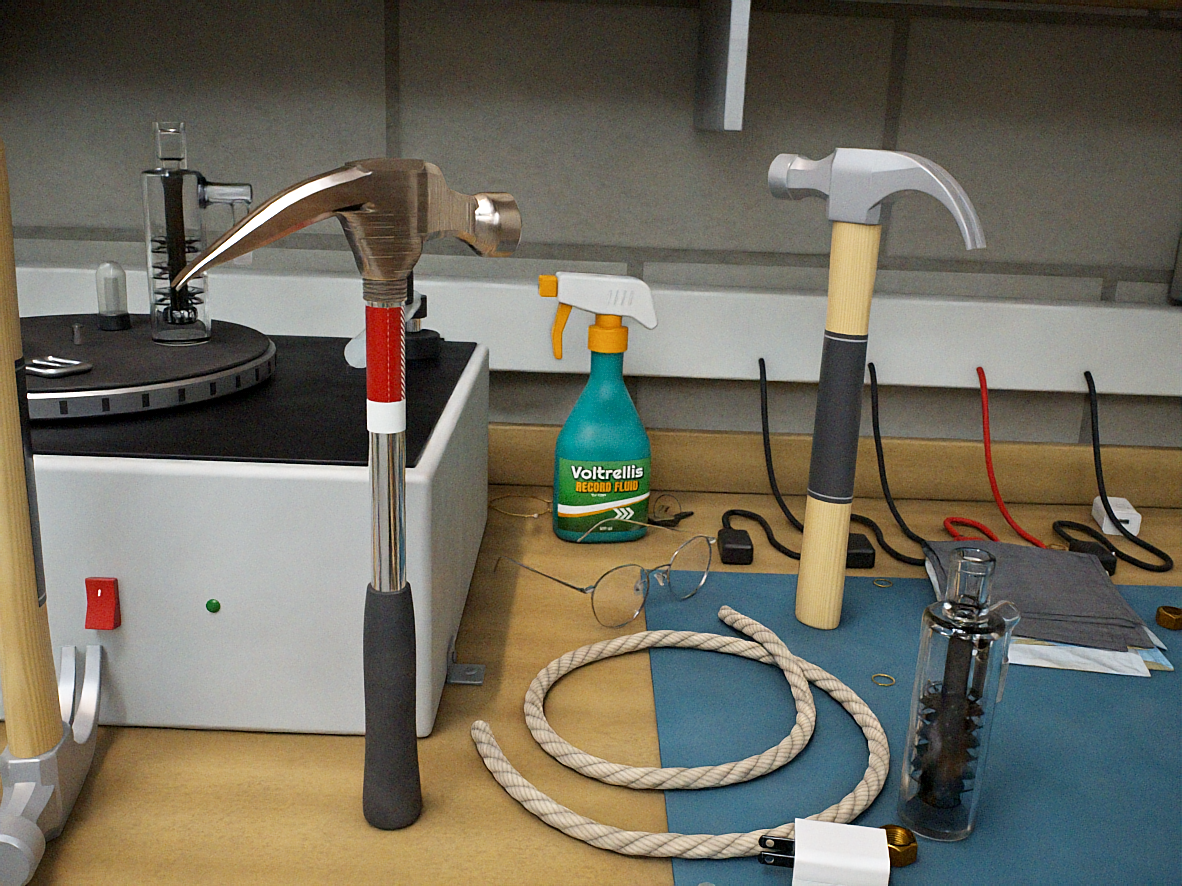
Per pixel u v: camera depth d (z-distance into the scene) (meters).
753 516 1.003
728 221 1.030
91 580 0.601
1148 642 0.770
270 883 0.512
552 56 0.990
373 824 0.554
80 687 0.625
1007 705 0.693
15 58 0.990
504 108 1.003
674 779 0.588
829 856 0.508
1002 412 1.081
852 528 1.001
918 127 1.007
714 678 0.714
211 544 0.601
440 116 1.004
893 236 1.034
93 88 0.997
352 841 0.544
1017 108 1.003
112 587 0.602
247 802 0.571
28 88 0.997
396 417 0.502
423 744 0.632
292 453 0.608
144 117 1.004
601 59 0.991
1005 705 0.693
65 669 0.609
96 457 0.597
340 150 1.013
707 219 1.030
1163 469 1.075
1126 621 0.794
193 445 0.615
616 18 0.982
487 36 0.986
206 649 0.618
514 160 1.015
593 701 0.686
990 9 0.981
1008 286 1.047
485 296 0.996
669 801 0.582
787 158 0.742
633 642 0.744
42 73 0.993
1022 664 0.746
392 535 0.516
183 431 0.641
